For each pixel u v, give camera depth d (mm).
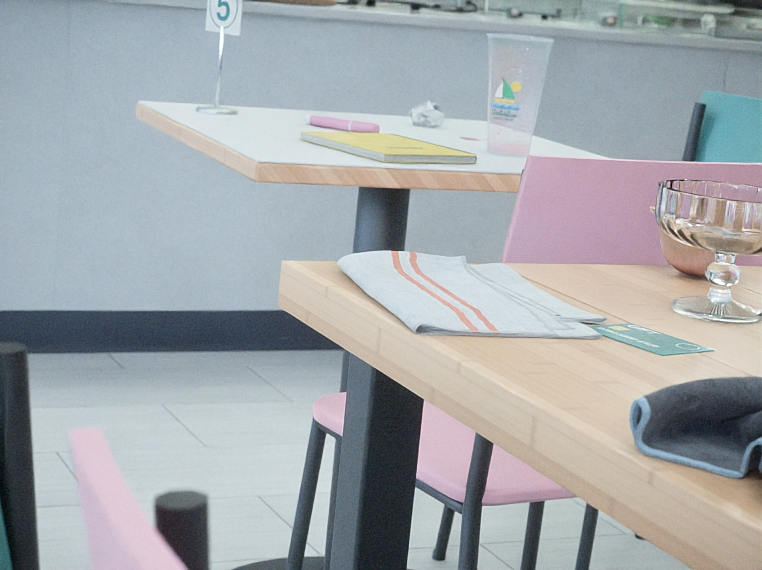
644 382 1094
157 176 4008
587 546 2501
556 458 991
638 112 4524
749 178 1754
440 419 2023
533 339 1190
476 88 4308
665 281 1472
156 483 3111
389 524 1374
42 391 3650
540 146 2506
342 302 1281
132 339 4067
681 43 4510
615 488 933
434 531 2995
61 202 3926
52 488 3028
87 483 549
